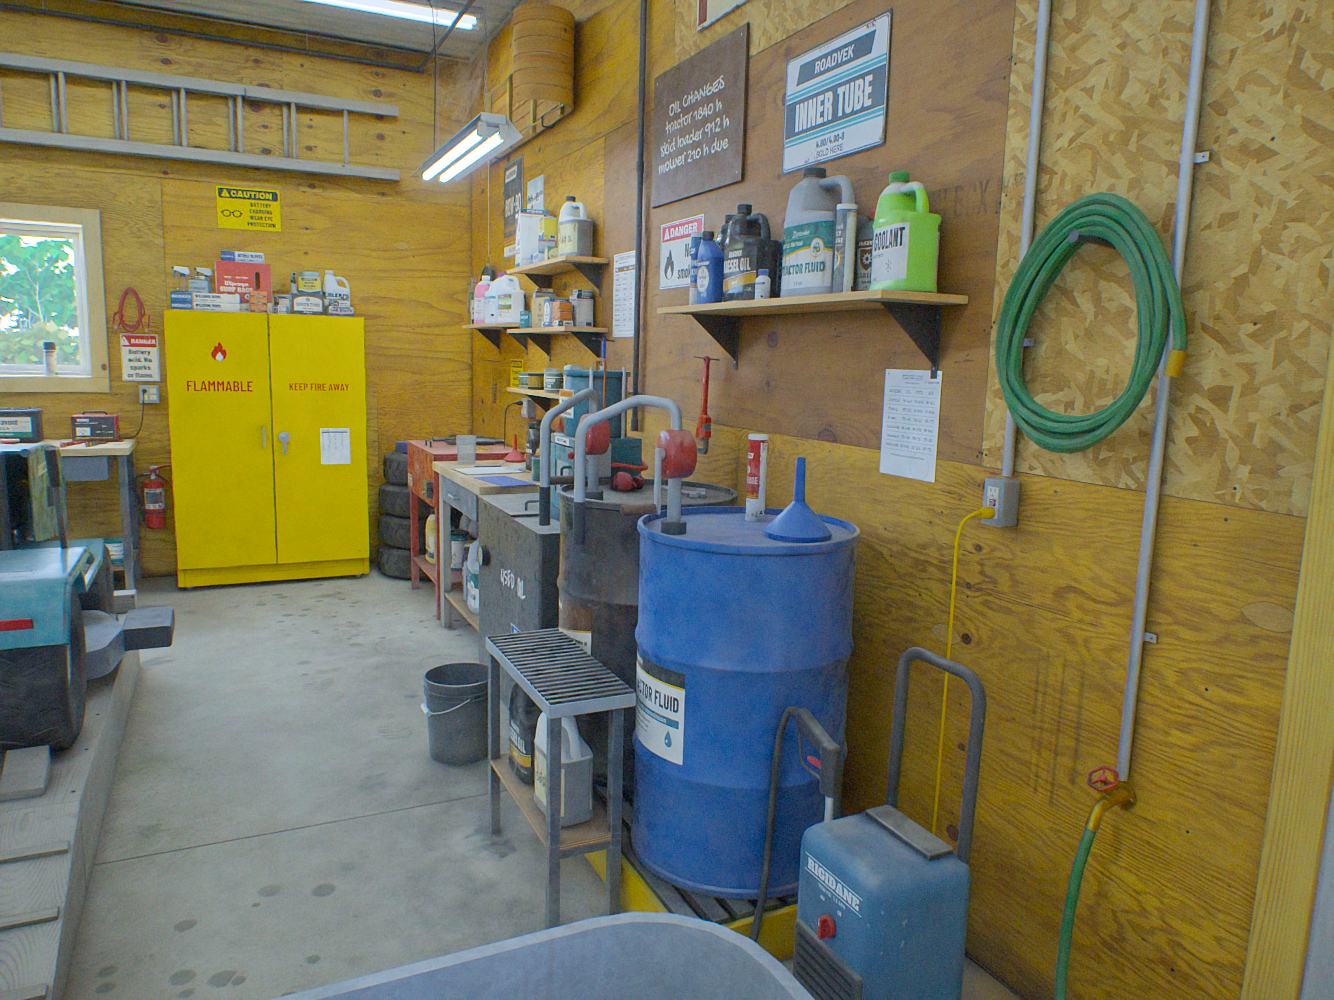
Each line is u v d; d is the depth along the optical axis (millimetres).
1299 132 1515
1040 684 2056
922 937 1756
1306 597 1521
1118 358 1843
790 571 2135
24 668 2454
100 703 3046
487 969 1323
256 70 5637
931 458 2340
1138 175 1784
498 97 5528
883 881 1727
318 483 5672
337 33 5685
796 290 2540
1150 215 1765
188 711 3688
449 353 6409
